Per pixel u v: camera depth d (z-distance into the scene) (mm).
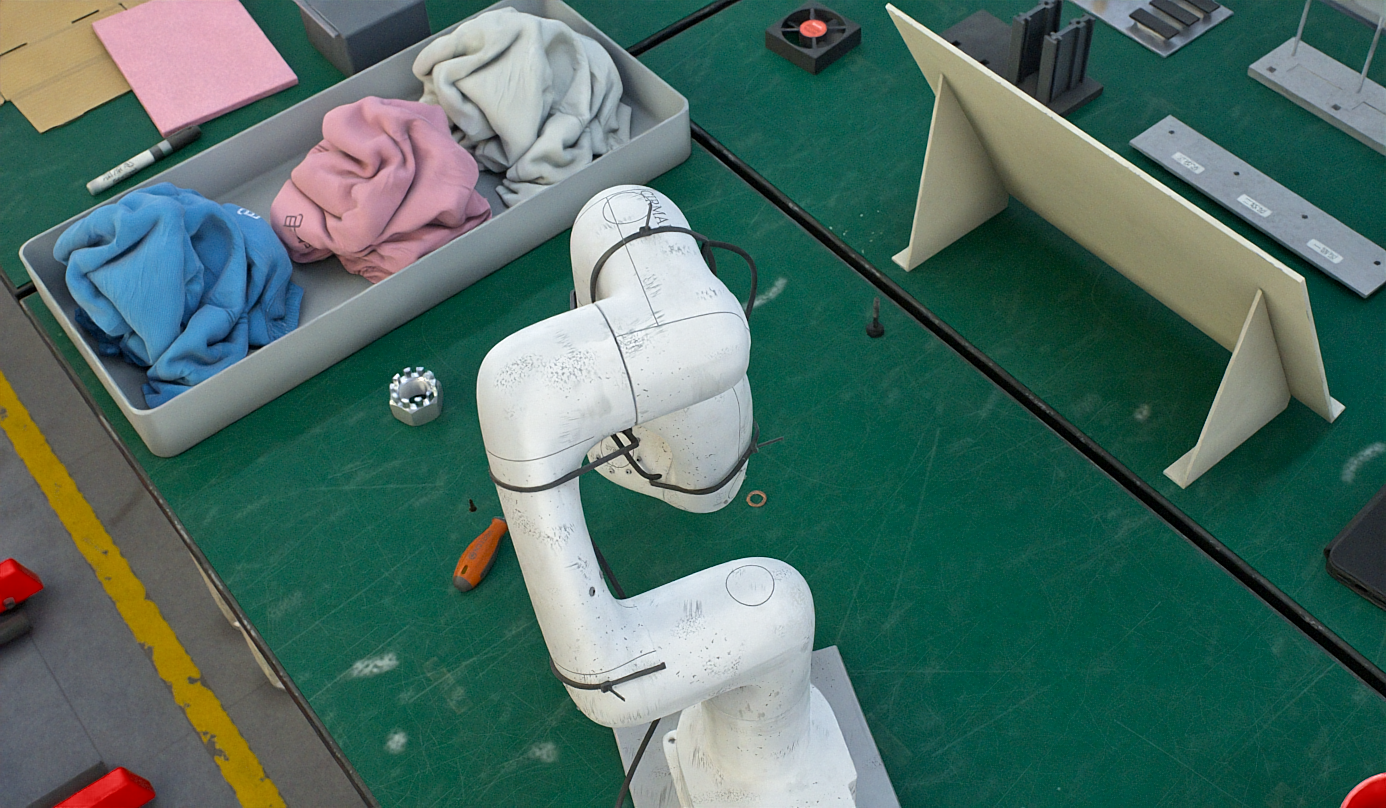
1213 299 1380
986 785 1241
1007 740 1265
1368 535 1347
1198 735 1258
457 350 1572
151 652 2288
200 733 2198
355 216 1567
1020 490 1421
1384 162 1663
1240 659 1299
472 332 1587
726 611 1013
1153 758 1247
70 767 2177
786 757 1136
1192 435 1449
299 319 1608
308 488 1472
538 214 1626
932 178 1527
